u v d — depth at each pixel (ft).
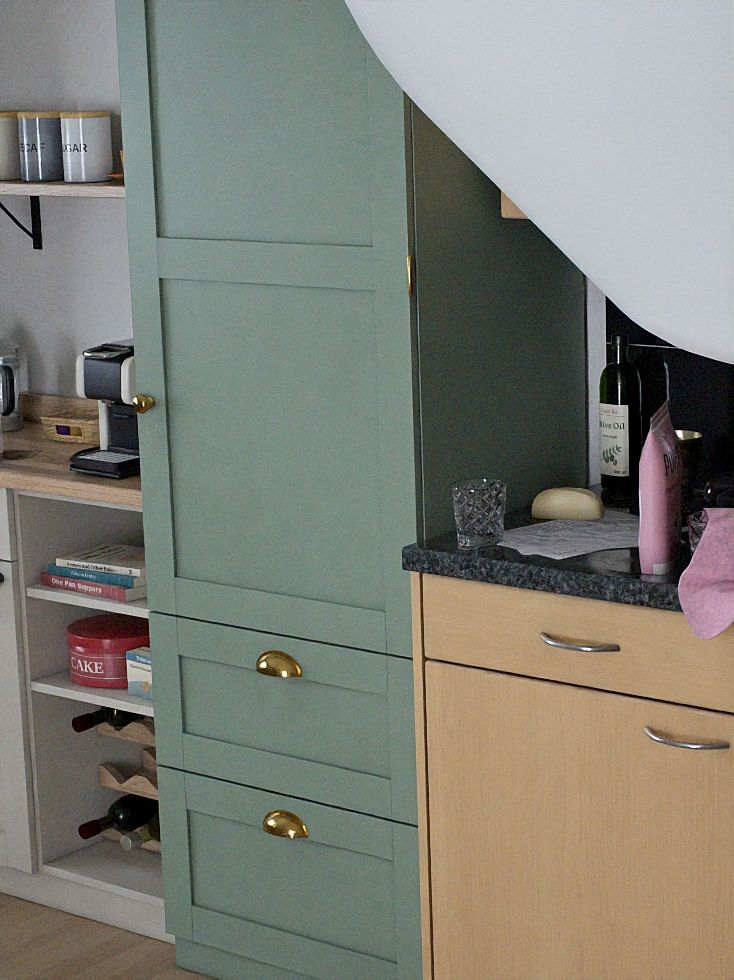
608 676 11.228
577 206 1.331
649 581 10.933
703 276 1.302
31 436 15.596
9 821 15.023
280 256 12.379
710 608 10.679
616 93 1.197
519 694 11.592
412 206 11.824
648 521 10.994
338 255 12.126
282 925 13.325
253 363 12.675
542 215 1.401
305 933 13.220
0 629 14.733
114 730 15.164
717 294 1.311
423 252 11.927
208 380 12.910
